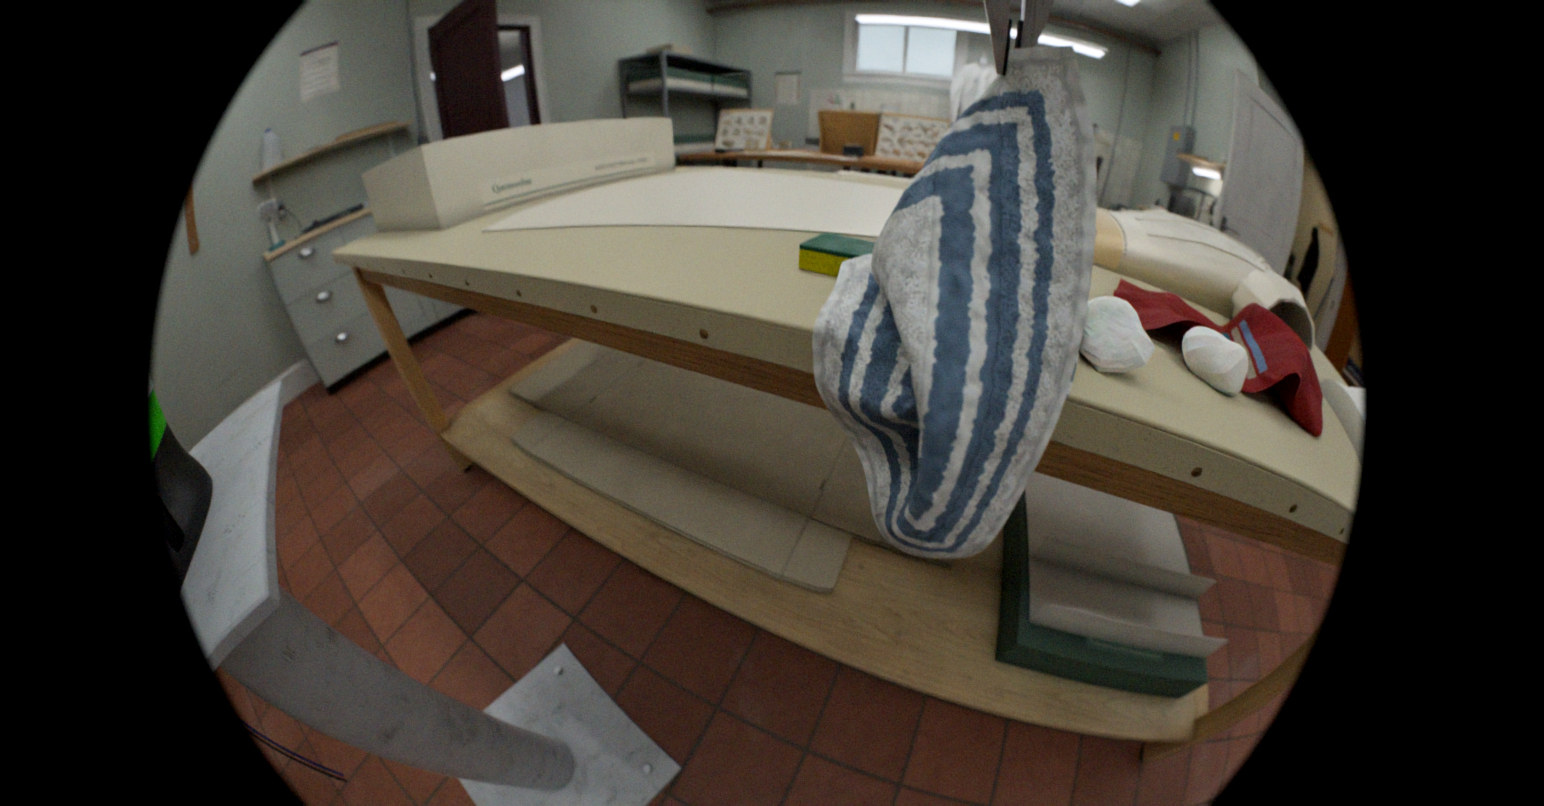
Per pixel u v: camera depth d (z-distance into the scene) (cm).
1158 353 24.2
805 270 34.3
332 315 148.8
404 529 102.5
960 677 59.7
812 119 423.6
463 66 159.6
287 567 80.7
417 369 99.5
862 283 26.5
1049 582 63.9
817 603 73.3
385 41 129.9
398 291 182.2
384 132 161.0
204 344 93.7
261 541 11.1
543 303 36.6
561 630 84.2
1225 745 36.2
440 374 176.4
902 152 217.9
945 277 18.4
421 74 164.7
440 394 162.3
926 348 18.6
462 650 76.3
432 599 85.7
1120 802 41.2
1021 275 17.2
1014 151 16.4
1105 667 49.2
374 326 173.7
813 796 57.7
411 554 95.8
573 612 88.3
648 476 99.0
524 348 195.7
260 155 89.3
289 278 120.2
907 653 64.4
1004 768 57.0
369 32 115.8
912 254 19.6
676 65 349.3
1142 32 183.9
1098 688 52.6
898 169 189.2
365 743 20.6
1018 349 17.5
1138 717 45.1
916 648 65.0
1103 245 42.2
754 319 26.6
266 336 135.8
